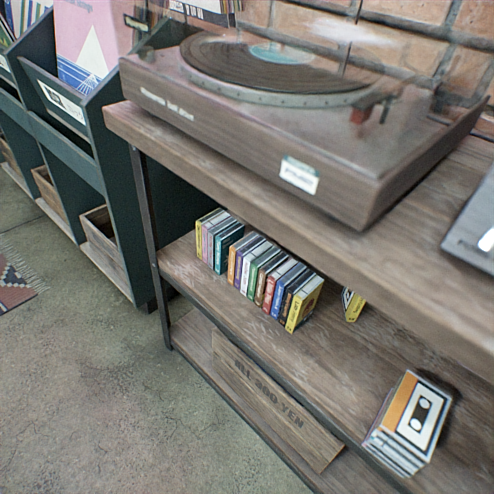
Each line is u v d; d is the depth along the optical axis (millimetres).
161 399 967
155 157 518
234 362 814
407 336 685
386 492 771
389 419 486
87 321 1128
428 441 469
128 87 520
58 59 846
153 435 900
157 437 897
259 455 884
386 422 483
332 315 708
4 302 1152
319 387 597
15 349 1042
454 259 361
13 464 833
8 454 847
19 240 1366
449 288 331
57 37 819
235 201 430
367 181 315
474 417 579
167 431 909
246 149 405
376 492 769
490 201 299
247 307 707
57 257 1316
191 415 942
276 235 406
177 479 835
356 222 345
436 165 502
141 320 1145
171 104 465
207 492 820
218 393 946
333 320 699
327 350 650
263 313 700
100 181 746
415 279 336
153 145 505
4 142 1383
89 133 661
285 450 817
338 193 343
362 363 636
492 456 538
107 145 695
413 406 502
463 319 306
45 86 781
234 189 424
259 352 647
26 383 972
